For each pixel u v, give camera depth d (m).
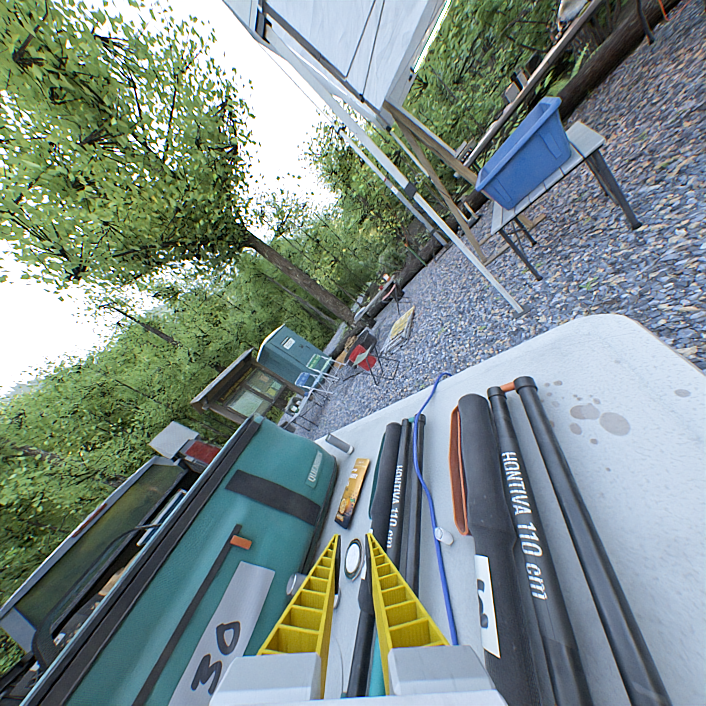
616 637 0.084
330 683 0.186
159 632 0.203
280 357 5.764
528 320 1.168
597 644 0.097
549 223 1.557
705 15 1.488
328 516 0.351
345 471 0.395
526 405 0.169
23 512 9.943
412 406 0.339
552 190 1.812
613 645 0.084
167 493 2.417
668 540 0.098
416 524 0.190
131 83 5.745
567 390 0.169
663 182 0.983
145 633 0.200
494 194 1.092
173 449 1.999
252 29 0.779
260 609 0.233
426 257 4.103
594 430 0.141
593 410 0.148
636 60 1.951
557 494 0.124
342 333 11.634
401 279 4.546
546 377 0.189
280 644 0.071
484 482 0.156
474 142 2.476
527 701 0.092
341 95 1.649
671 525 0.099
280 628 0.072
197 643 0.206
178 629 0.203
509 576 0.120
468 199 3.379
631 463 0.120
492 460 0.166
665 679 0.082
